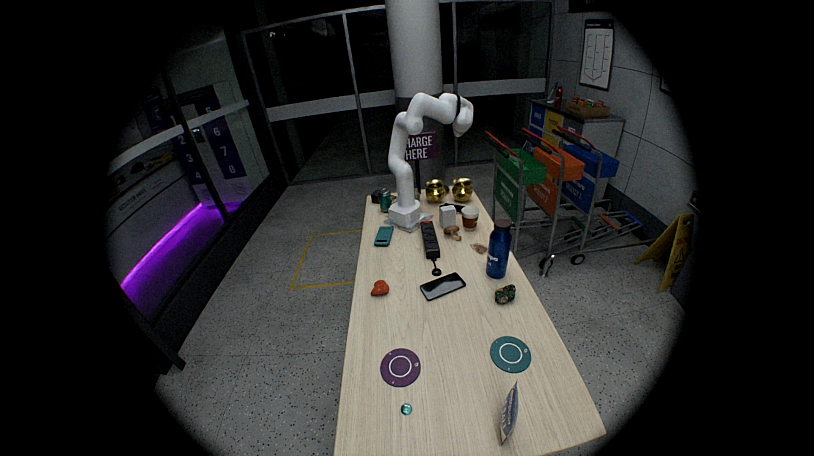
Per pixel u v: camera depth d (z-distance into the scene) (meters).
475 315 0.797
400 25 2.363
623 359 1.443
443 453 0.507
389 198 1.334
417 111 1.007
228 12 2.715
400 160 1.160
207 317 2.088
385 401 0.614
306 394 1.519
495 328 0.752
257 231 3.193
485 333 0.742
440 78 2.719
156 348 1.585
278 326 1.970
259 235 3.109
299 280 2.386
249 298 2.245
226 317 2.078
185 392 1.520
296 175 4.685
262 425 1.365
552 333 0.712
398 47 2.497
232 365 1.704
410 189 1.167
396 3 2.263
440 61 2.640
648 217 2.205
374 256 1.083
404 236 1.178
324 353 1.751
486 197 3.312
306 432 1.332
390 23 2.428
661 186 2.011
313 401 1.481
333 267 2.491
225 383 1.590
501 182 2.180
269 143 3.765
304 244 2.857
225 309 2.154
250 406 1.461
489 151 4.699
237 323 2.018
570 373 0.610
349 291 2.213
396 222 1.240
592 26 2.418
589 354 1.520
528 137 1.931
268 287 2.344
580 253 2.008
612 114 2.455
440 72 2.690
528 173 1.779
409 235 1.181
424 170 3.152
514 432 0.522
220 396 1.512
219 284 2.431
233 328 1.978
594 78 2.620
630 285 1.907
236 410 1.438
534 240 2.516
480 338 0.731
